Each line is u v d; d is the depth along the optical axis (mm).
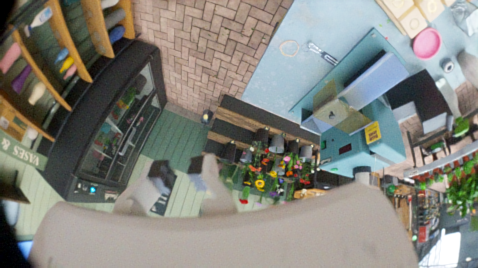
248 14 1192
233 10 1175
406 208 3752
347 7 325
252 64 1671
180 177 2220
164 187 83
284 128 2298
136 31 1433
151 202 77
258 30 1314
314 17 382
